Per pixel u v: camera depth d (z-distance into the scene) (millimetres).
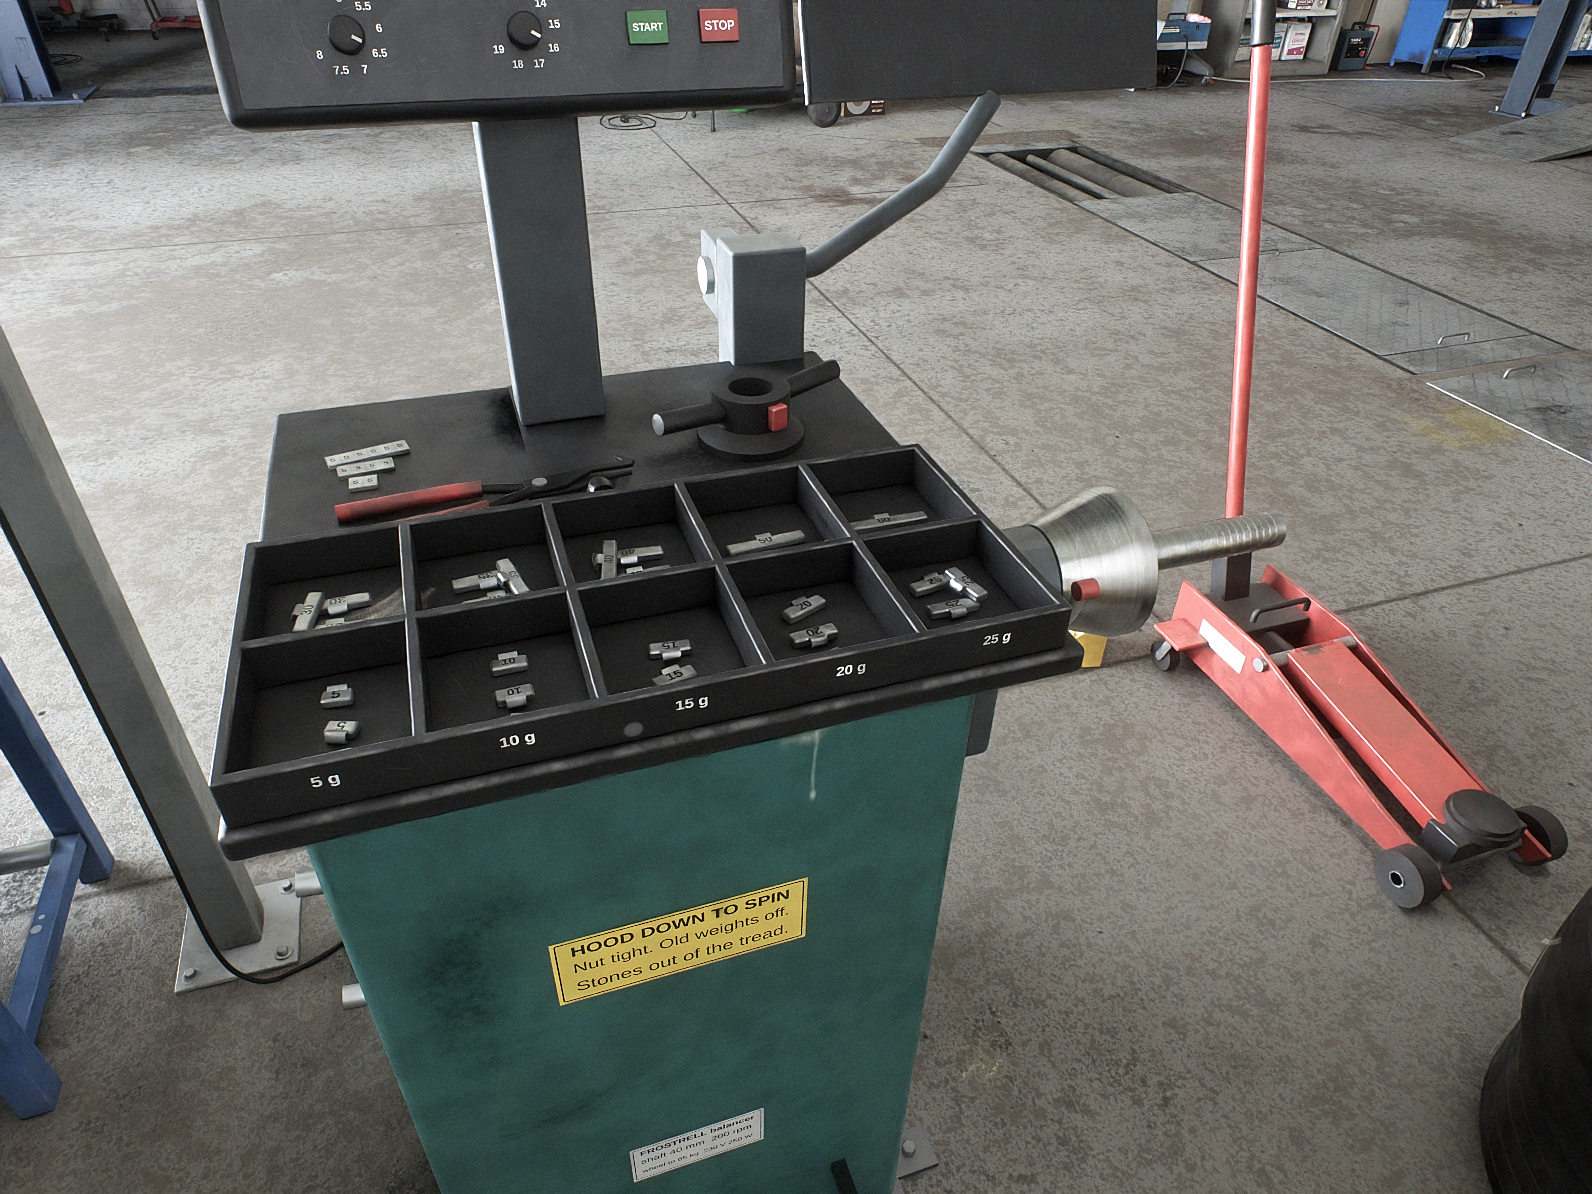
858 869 814
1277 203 4849
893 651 653
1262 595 2026
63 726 1850
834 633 706
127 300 3558
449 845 655
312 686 659
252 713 631
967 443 2807
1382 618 2190
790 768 720
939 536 772
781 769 718
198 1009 1408
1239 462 1932
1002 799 1749
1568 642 2134
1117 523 949
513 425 962
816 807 754
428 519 760
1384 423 2956
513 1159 889
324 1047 1367
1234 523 1041
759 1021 893
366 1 701
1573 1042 1083
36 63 6095
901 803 784
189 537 2358
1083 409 2994
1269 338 3469
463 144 5503
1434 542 2440
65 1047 1360
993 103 1220
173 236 4139
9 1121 1280
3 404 985
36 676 1959
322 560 749
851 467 857
